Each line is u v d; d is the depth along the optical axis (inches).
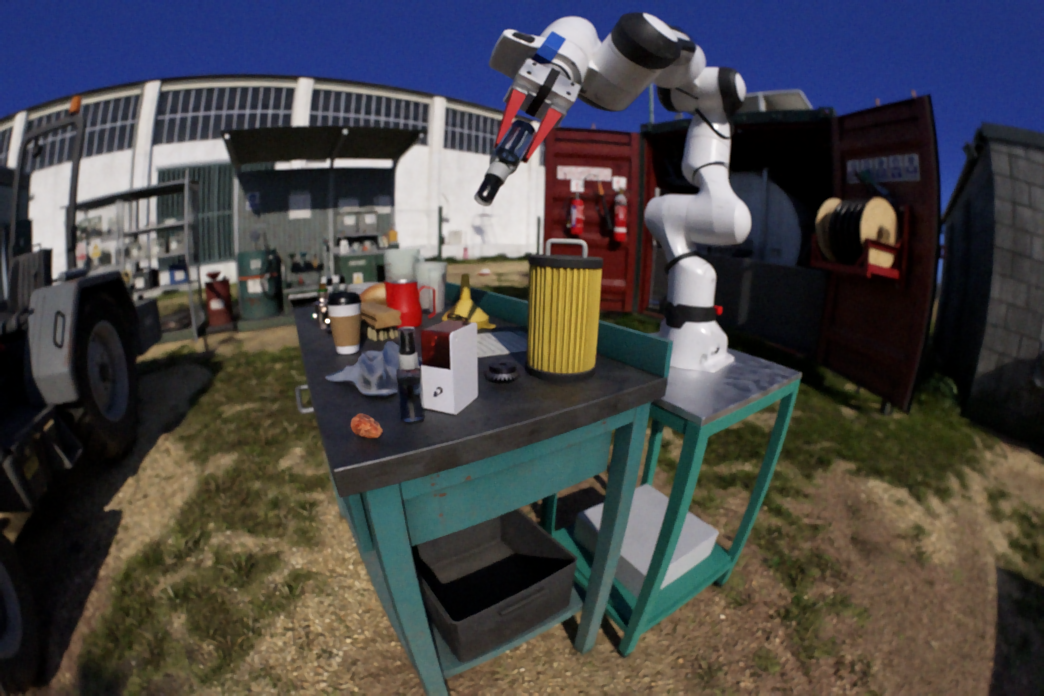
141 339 72.46
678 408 24.50
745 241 152.69
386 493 15.17
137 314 65.17
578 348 22.19
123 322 58.39
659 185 180.65
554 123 15.85
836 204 85.43
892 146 64.94
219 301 158.21
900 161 63.84
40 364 28.06
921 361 65.45
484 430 16.54
